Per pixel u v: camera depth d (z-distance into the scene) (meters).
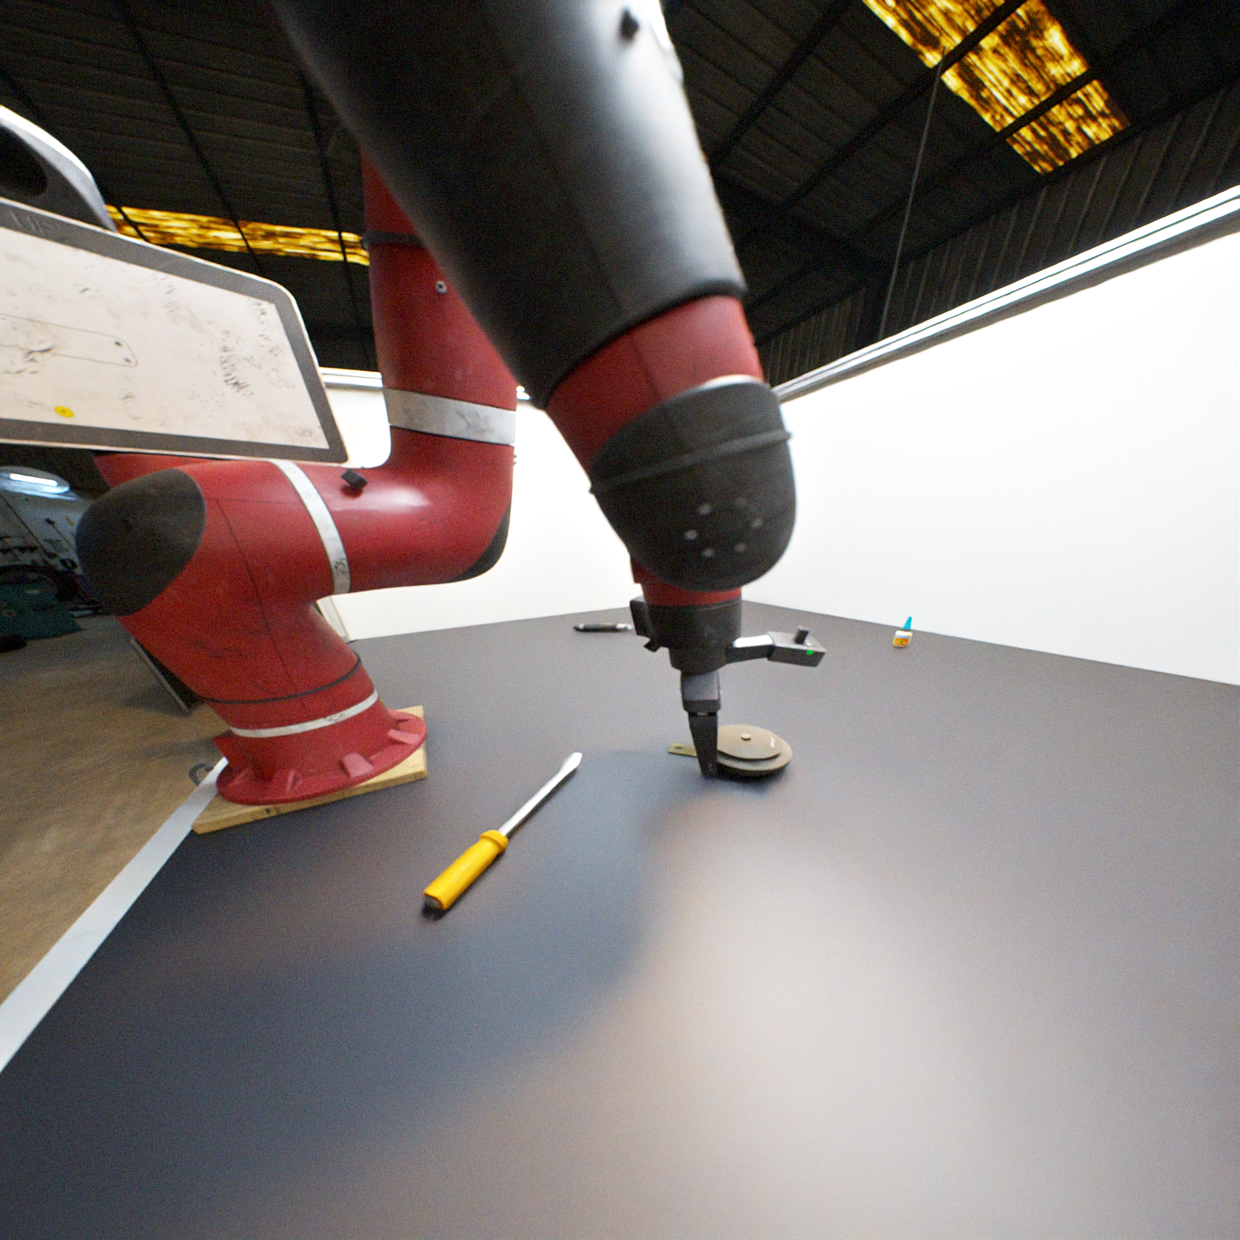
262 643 0.327
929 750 0.438
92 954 0.256
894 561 0.925
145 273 0.262
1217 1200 0.146
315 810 0.386
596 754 0.461
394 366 0.280
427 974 0.235
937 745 0.447
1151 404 0.561
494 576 1.160
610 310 0.116
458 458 0.320
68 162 0.233
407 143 0.106
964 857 0.298
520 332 0.128
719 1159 0.161
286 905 0.284
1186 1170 0.153
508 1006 0.217
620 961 0.237
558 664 0.792
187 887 0.304
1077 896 0.264
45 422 0.254
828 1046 0.194
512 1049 0.198
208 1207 0.155
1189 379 0.529
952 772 0.398
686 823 0.346
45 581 4.720
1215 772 0.380
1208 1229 0.140
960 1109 0.171
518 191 0.103
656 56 0.098
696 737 0.368
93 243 0.246
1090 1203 0.146
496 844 0.311
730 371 0.130
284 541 0.269
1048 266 4.839
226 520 0.249
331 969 0.240
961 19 3.381
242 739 0.383
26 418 0.249
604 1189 0.155
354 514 0.291
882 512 0.918
